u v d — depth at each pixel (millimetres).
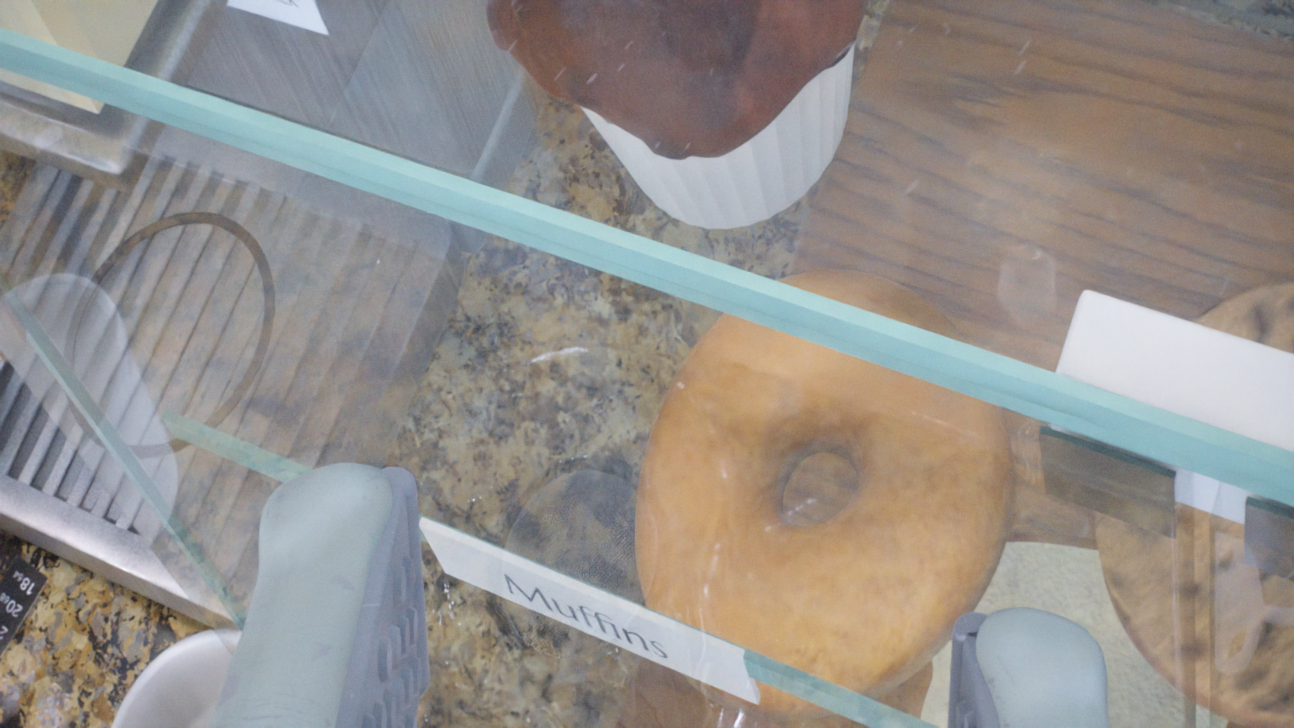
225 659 721
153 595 747
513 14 373
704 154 366
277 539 174
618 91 365
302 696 157
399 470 182
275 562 173
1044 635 183
